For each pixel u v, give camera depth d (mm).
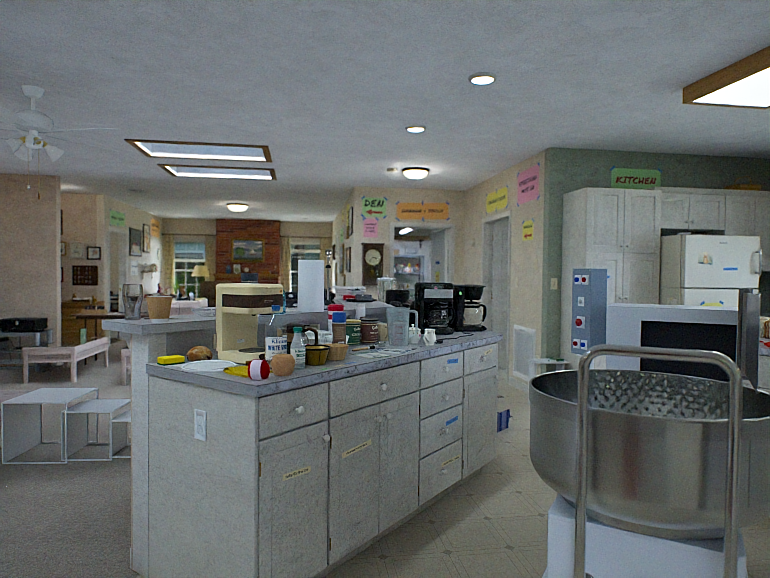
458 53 3126
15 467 3497
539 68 3339
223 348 2276
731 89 3391
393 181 7430
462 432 3076
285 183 7687
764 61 3008
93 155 5968
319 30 2849
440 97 3902
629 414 1545
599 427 1598
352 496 2256
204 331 2424
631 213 5033
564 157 5393
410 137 5045
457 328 3548
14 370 6907
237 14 2683
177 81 3631
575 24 2752
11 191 7155
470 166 6356
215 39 2972
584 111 4197
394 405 2499
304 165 6398
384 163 6236
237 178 7244
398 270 13709
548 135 4923
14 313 7203
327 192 8492
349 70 3404
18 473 3394
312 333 2748
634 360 2396
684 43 2961
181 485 2085
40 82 3678
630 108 4111
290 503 1962
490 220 7022
